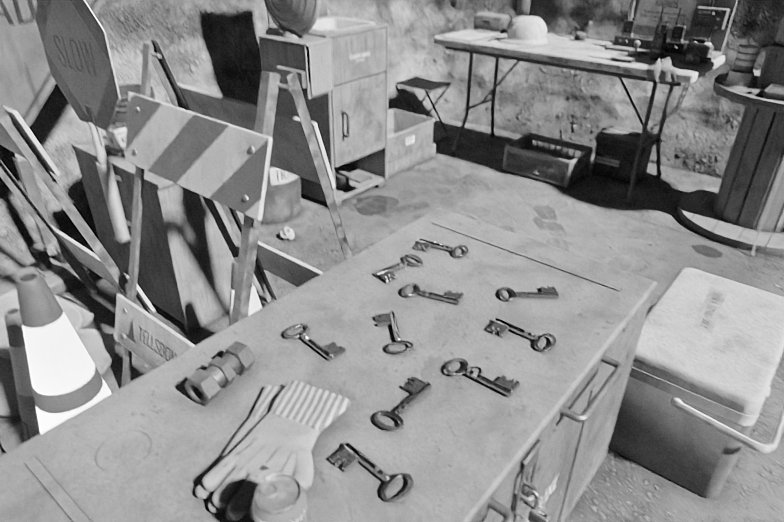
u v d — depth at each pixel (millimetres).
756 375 1480
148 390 1007
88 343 2017
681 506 1588
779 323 1671
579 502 1595
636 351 1564
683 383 1506
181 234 2044
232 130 1407
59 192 1684
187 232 2061
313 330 1156
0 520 790
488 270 1356
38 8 1887
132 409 969
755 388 1440
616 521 1546
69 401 1275
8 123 1524
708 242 2879
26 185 2296
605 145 3511
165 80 1732
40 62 2188
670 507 1584
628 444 1701
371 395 1000
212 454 889
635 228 3003
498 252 1429
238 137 1397
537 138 3760
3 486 837
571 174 3432
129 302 1814
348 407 976
